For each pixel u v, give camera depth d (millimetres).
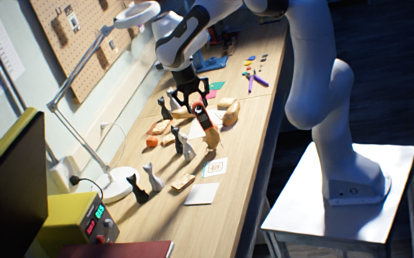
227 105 2101
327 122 1373
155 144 2049
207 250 1442
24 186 1172
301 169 1646
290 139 3274
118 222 1707
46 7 1781
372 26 4338
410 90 3285
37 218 1317
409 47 3787
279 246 1502
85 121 1976
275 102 3003
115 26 1689
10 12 1631
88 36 2024
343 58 4012
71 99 1910
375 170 1402
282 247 1529
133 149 2105
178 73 1607
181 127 2120
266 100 2062
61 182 1731
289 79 3027
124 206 1777
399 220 2371
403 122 3021
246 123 1965
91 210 1493
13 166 1079
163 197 1743
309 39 1189
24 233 1245
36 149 1190
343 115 1350
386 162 1515
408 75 3451
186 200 1674
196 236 1512
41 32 1784
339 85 1306
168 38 1412
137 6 1760
